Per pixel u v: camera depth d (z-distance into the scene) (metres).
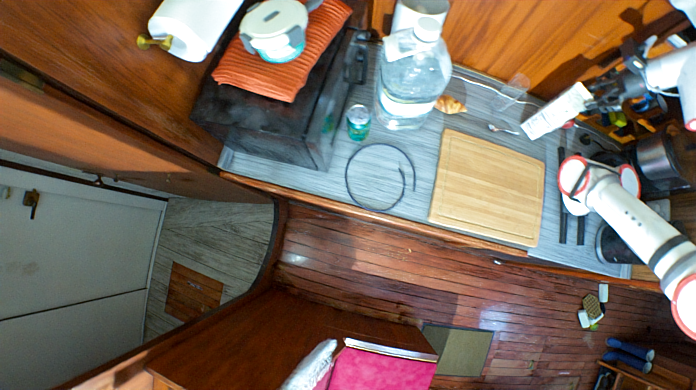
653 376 0.977
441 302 1.486
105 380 0.312
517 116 0.709
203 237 1.553
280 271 1.523
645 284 0.516
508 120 0.706
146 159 0.522
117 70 0.264
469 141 0.673
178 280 1.511
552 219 0.660
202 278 1.514
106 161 0.528
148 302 1.483
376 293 1.500
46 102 0.199
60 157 0.463
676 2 0.131
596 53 0.434
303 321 1.123
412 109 0.565
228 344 0.700
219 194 1.158
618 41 0.365
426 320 1.471
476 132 0.699
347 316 1.376
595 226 0.654
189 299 1.492
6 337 0.480
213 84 0.462
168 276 1.513
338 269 1.523
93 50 0.212
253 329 0.874
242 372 0.581
